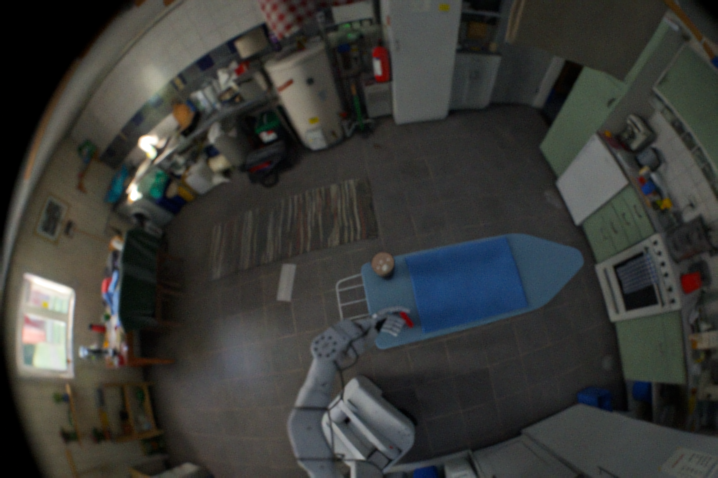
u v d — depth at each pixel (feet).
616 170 4.037
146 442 3.949
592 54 0.915
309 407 1.648
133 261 3.746
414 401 5.592
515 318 5.996
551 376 5.654
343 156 7.144
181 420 5.201
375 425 4.330
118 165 3.479
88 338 2.646
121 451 2.545
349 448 4.003
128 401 3.705
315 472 1.400
